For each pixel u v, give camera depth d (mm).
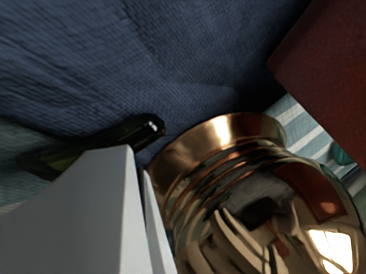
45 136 83
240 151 120
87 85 76
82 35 70
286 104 150
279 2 97
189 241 99
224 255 95
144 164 106
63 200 57
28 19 67
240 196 99
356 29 90
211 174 110
